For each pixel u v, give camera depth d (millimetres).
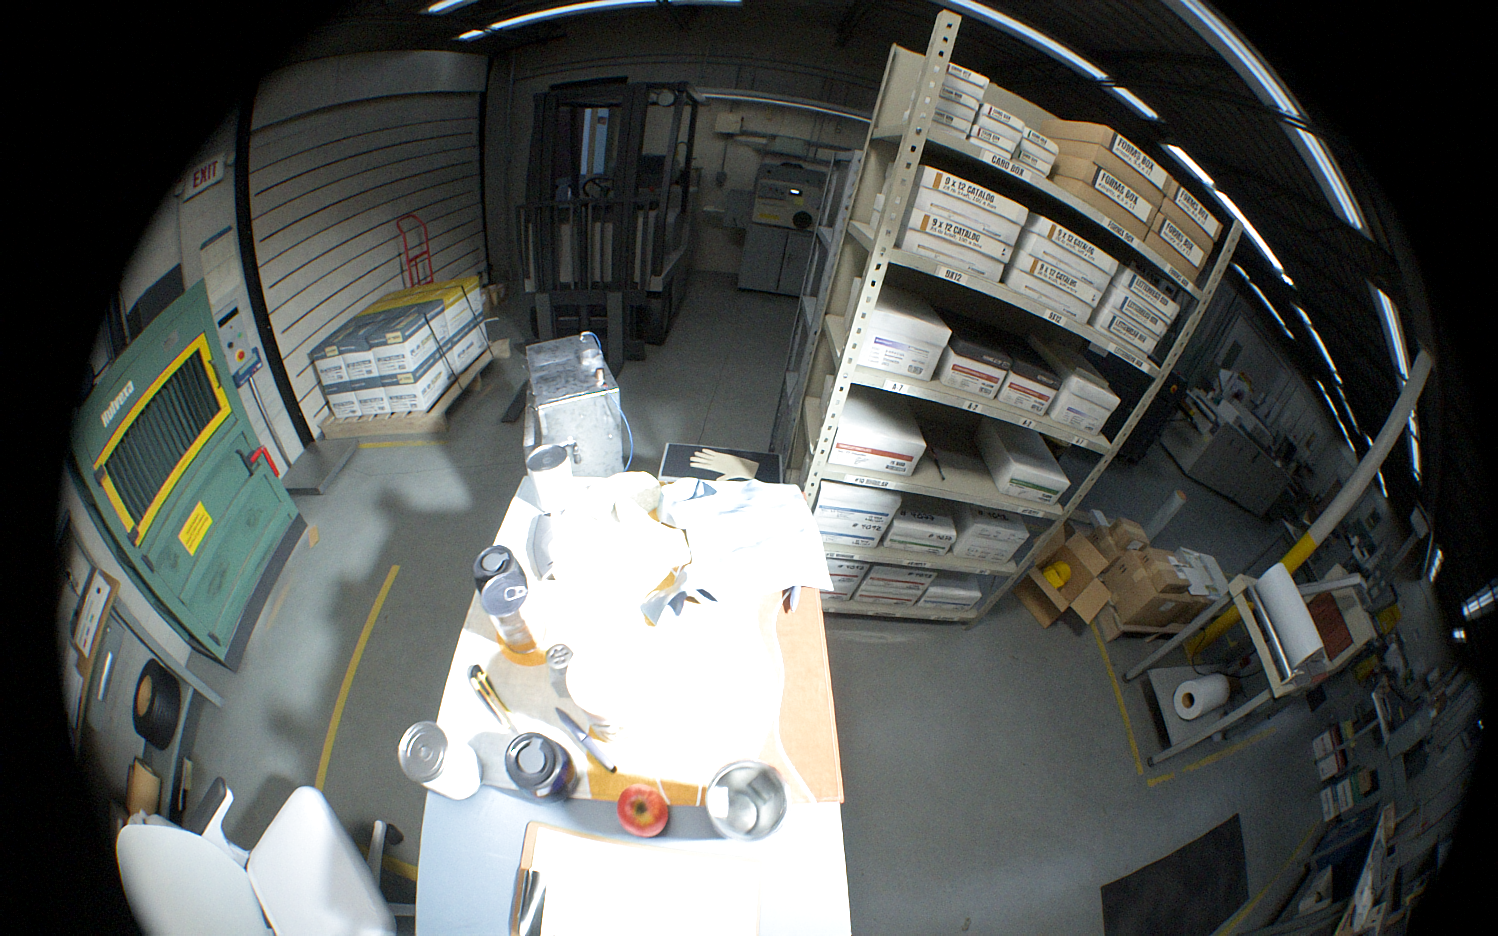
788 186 3121
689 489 876
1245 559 3291
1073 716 1701
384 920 530
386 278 2063
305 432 1721
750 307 3772
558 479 742
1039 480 1236
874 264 732
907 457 1181
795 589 768
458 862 420
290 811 552
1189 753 1652
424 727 426
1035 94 2087
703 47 2150
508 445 2101
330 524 1567
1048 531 1367
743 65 2371
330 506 1630
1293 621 889
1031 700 1721
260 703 963
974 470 1335
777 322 3615
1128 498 3093
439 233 2461
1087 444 1066
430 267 2272
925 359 947
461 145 2050
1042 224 624
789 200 3241
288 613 1236
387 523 1655
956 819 1372
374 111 838
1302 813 1395
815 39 2101
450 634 1432
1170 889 1180
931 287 1084
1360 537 3935
